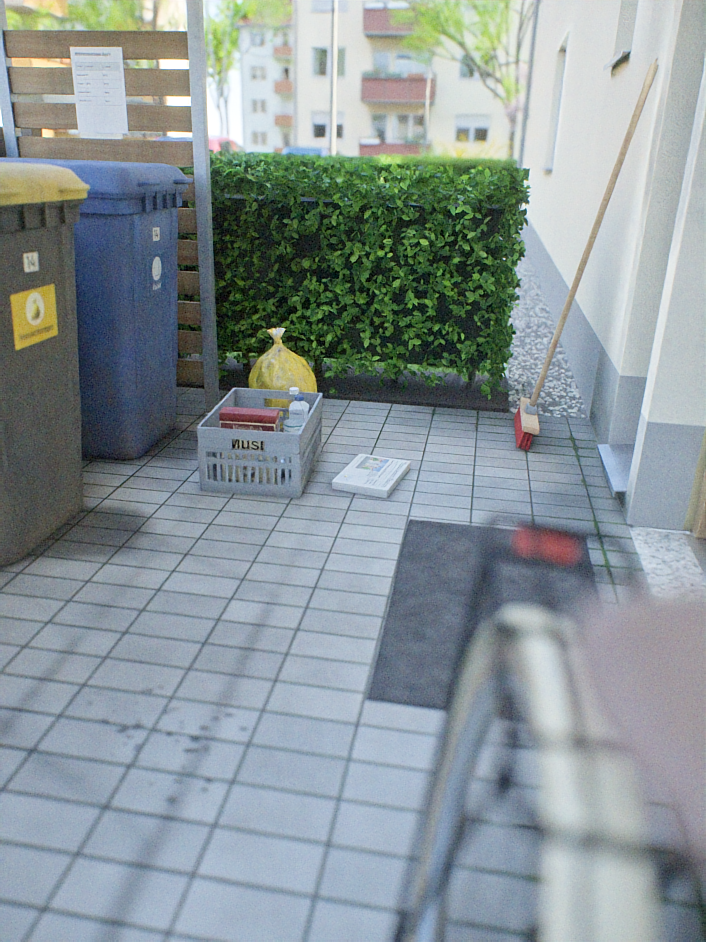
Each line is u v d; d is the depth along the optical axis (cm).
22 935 111.6
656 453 234.8
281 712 157.8
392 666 172.1
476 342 351.5
